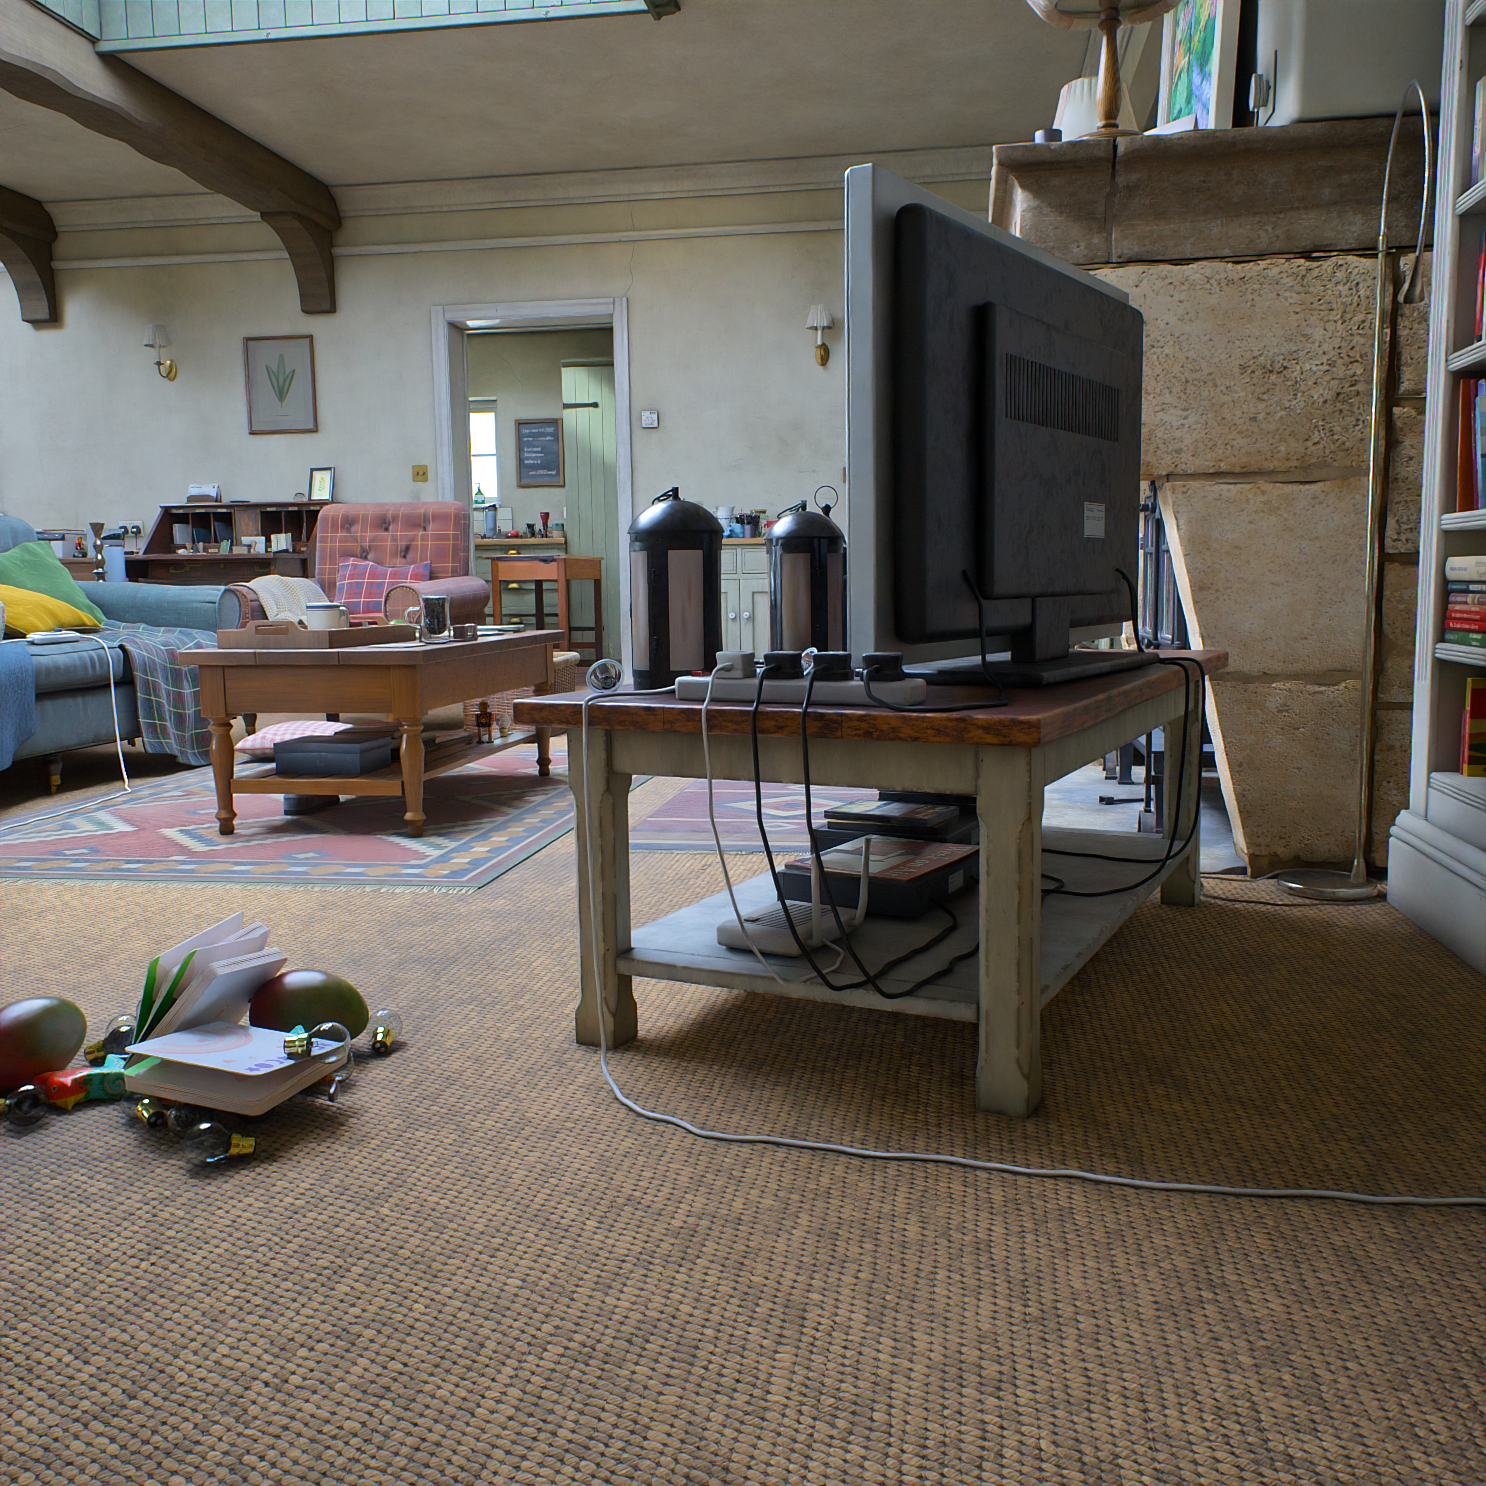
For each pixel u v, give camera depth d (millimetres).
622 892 1789
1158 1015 1893
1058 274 1953
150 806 3801
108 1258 1257
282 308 7651
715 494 7382
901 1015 1907
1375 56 2440
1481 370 2315
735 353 7283
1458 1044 1766
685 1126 1522
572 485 9617
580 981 1803
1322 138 2478
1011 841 1514
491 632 3952
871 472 1613
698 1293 1175
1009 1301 1156
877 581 1629
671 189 7215
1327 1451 958
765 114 6362
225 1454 972
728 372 7300
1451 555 2355
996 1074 1550
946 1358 1073
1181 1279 1189
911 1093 1620
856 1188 1371
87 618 4542
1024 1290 1173
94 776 4461
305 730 4743
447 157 6938
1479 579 2207
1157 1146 1463
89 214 7721
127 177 7232
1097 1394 1025
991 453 1741
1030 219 2609
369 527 5870
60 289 7845
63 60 5271
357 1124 1554
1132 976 2077
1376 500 2585
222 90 5981
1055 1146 1465
